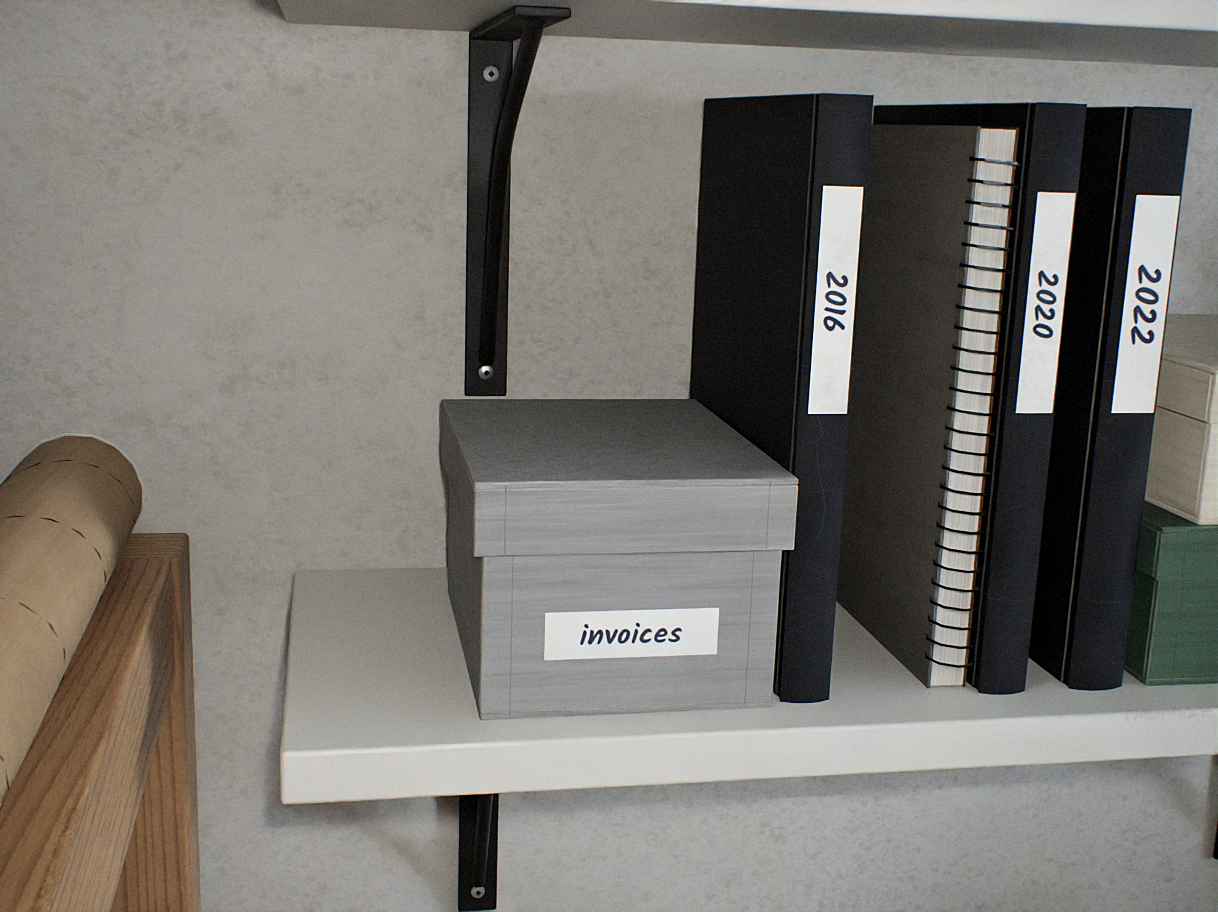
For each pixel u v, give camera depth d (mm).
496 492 552
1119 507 613
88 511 567
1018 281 584
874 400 684
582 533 562
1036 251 579
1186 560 623
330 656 639
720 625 587
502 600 566
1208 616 636
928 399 622
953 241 596
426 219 732
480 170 727
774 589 587
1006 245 587
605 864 835
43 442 653
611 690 584
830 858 862
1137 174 582
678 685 589
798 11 524
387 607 706
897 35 630
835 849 862
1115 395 600
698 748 573
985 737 597
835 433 581
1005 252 587
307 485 752
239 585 757
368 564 767
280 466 747
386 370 746
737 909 858
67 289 707
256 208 715
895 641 661
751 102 640
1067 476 631
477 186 728
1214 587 633
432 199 730
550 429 650
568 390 766
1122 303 593
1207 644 639
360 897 810
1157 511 644
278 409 740
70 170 695
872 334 686
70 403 720
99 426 725
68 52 683
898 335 655
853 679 634
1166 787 897
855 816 859
